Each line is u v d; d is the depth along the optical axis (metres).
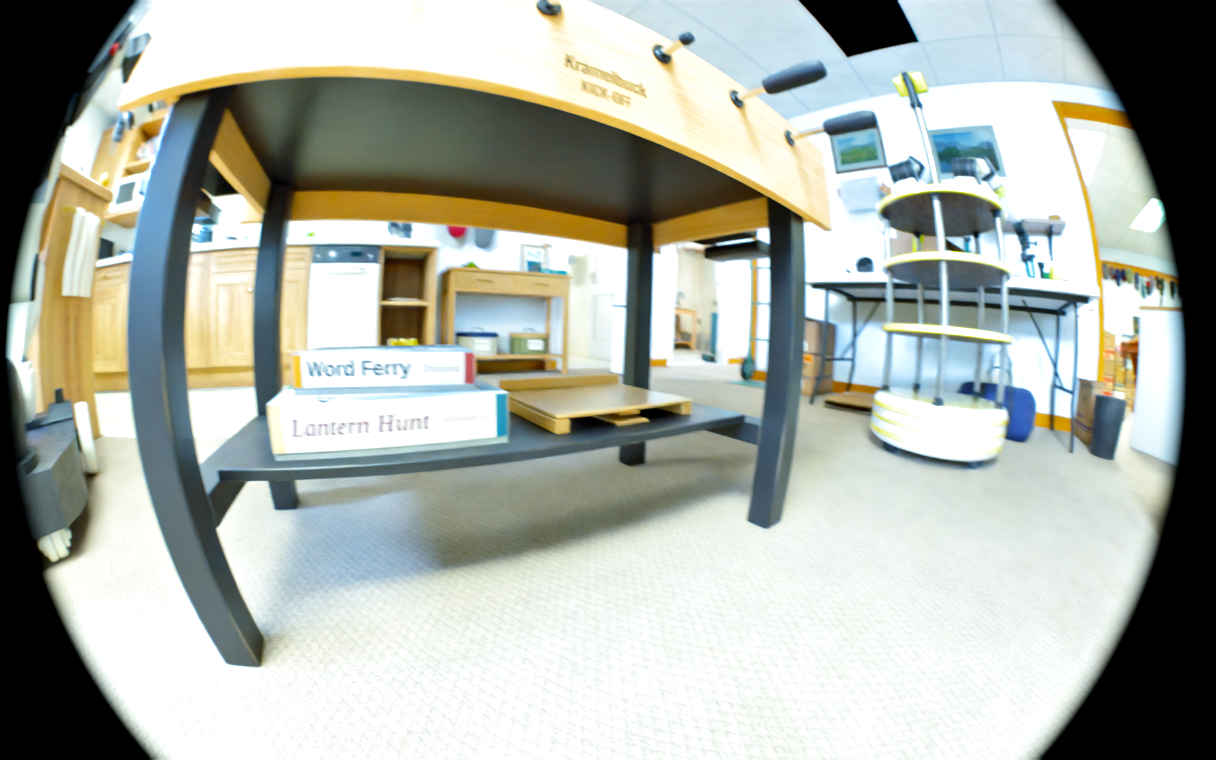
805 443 1.204
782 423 0.619
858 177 2.098
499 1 0.248
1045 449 0.734
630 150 0.532
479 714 0.246
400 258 2.488
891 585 0.394
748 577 0.495
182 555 0.161
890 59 1.298
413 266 2.630
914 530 0.531
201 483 0.210
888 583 0.401
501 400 0.465
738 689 0.280
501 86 0.273
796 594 0.434
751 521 0.669
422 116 0.394
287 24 0.143
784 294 0.607
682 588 0.482
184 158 0.138
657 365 4.036
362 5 0.178
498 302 3.062
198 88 0.116
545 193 0.747
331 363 0.377
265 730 0.120
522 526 0.660
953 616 0.271
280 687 0.185
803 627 0.361
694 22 1.563
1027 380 1.160
